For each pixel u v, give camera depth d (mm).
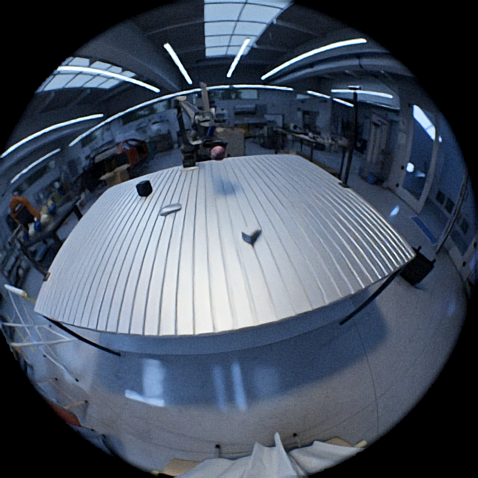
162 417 532
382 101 2283
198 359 916
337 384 622
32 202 3412
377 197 2382
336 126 6757
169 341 824
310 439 318
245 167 1063
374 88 2187
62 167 5627
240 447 365
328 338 912
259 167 1044
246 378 798
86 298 377
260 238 525
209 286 411
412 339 565
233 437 442
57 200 5319
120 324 325
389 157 2463
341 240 484
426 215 1871
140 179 1178
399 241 438
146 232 606
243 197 732
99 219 765
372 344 749
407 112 1007
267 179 875
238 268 446
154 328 325
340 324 961
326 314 860
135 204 818
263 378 786
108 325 317
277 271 440
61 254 562
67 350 730
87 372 647
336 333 923
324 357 812
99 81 2093
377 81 1779
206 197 789
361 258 416
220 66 4522
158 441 336
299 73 2832
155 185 992
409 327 671
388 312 888
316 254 460
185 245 530
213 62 3748
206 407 638
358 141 6165
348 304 872
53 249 1813
